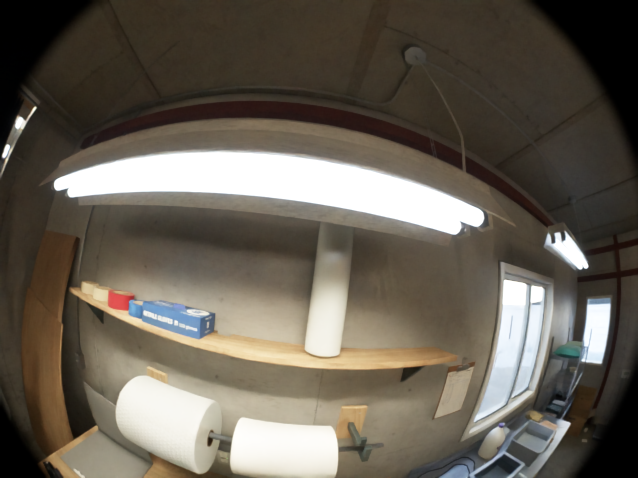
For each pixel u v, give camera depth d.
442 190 0.204
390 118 0.849
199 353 0.623
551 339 0.837
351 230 0.601
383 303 0.713
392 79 0.617
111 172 0.222
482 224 0.281
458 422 0.668
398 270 0.735
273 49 0.523
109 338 0.566
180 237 0.671
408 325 0.712
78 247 0.589
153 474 0.317
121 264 0.624
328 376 0.659
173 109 0.697
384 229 0.407
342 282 0.568
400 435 0.641
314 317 0.562
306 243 0.714
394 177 0.292
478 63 0.326
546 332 0.843
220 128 0.240
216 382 0.614
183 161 0.234
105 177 0.226
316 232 0.723
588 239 0.813
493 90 0.412
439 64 0.439
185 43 0.384
